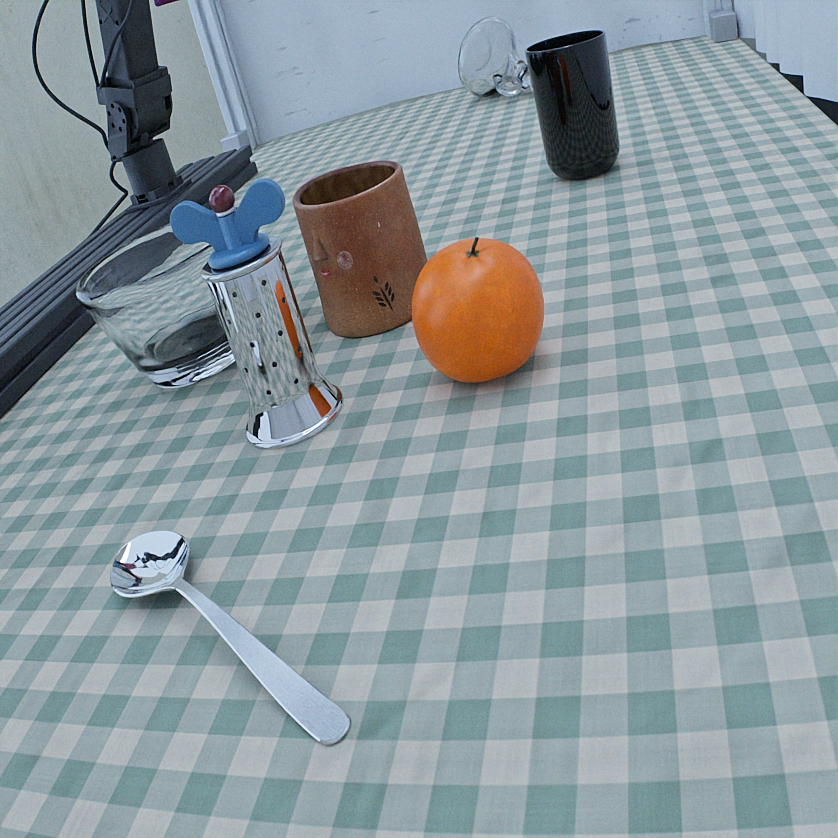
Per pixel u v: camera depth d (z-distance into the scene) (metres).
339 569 0.336
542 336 0.455
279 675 0.285
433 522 0.344
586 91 0.619
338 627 0.307
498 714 0.251
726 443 0.328
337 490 0.386
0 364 0.616
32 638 0.355
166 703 0.297
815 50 0.683
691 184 0.593
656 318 0.435
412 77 1.252
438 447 0.392
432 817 0.227
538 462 0.358
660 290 0.461
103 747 0.285
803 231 0.473
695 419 0.349
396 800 0.235
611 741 0.230
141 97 0.865
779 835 0.189
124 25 0.807
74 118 2.996
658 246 0.514
